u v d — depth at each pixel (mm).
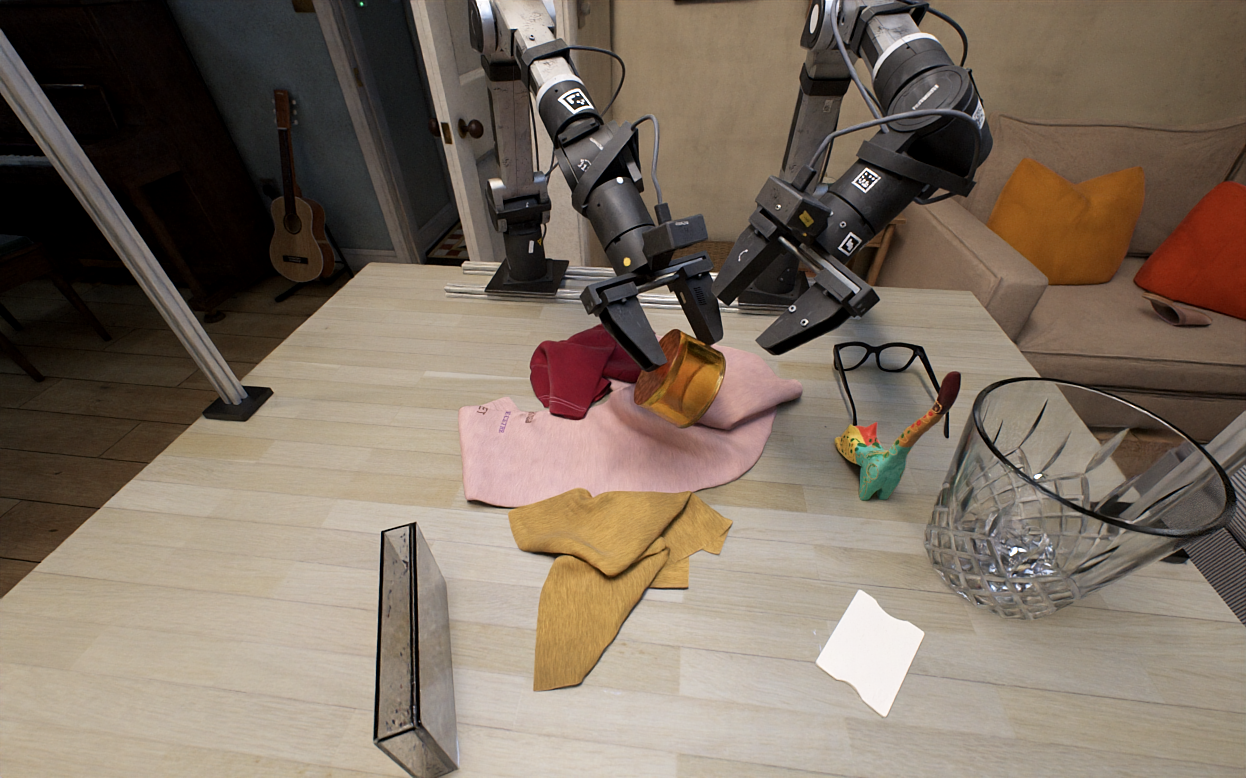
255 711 409
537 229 866
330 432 653
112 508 564
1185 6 1708
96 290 2671
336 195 2560
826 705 409
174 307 583
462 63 1484
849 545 521
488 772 377
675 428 591
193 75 2212
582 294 474
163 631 459
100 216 513
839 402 689
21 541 1505
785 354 774
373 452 626
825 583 489
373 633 456
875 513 551
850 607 467
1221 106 1871
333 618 467
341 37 2089
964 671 428
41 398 2004
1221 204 1565
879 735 393
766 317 855
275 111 2292
